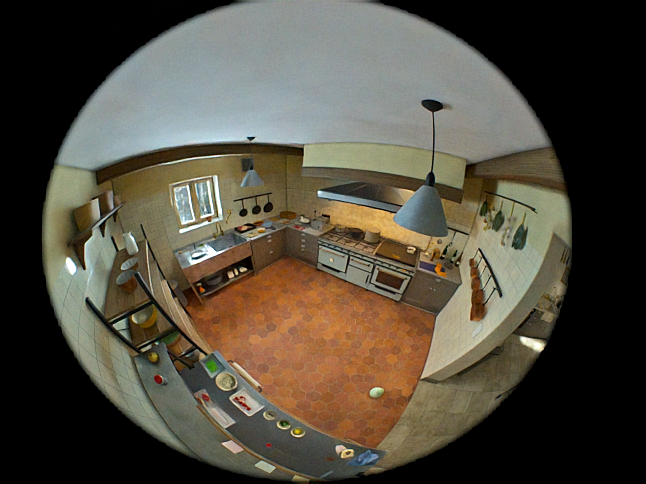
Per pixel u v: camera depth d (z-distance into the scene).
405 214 0.592
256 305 2.490
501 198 0.869
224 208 2.885
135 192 1.442
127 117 0.212
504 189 0.784
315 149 2.178
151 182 1.620
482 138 0.401
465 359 0.667
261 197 3.511
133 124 0.303
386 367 1.408
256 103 0.588
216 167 2.454
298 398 1.104
